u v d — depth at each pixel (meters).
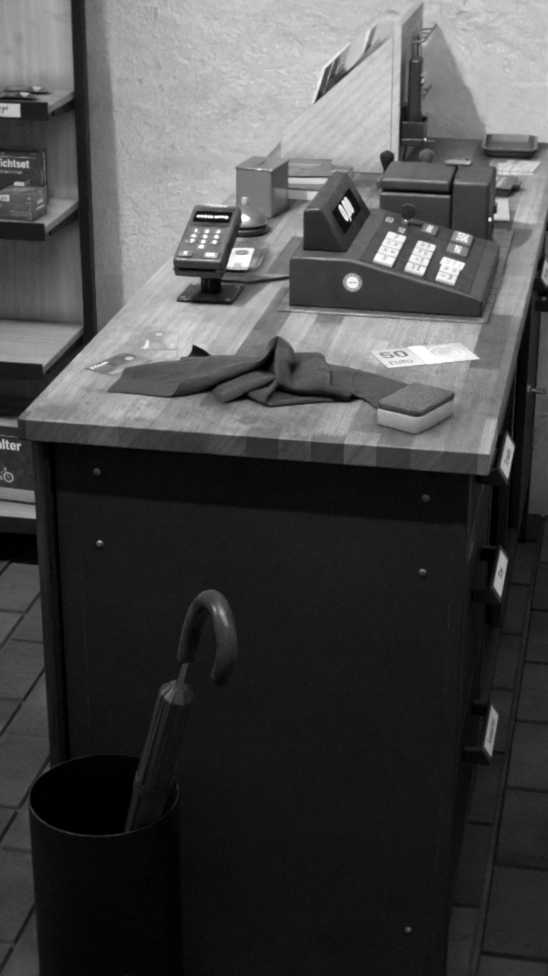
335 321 2.665
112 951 2.301
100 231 4.295
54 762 2.501
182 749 2.455
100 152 4.201
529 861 2.996
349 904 2.501
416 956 2.513
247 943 2.565
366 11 3.888
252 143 4.109
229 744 2.436
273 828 2.476
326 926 2.524
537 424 4.261
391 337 2.594
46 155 3.987
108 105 4.132
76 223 4.036
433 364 2.482
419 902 2.475
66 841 2.242
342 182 2.869
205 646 2.383
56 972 2.345
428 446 2.193
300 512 2.276
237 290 2.798
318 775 2.427
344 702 2.373
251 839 2.491
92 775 2.420
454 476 2.213
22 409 4.084
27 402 4.128
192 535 2.321
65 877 2.267
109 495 2.323
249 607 2.346
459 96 3.953
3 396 4.166
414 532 2.255
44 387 4.215
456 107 3.968
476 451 2.178
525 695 3.520
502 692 3.532
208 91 4.059
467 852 3.021
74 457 2.310
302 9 3.913
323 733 2.399
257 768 2.442
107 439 2.268
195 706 2.423
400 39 3.468
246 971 2.585
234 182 4.170
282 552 2.304
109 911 2.276
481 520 2.529
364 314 2.685
